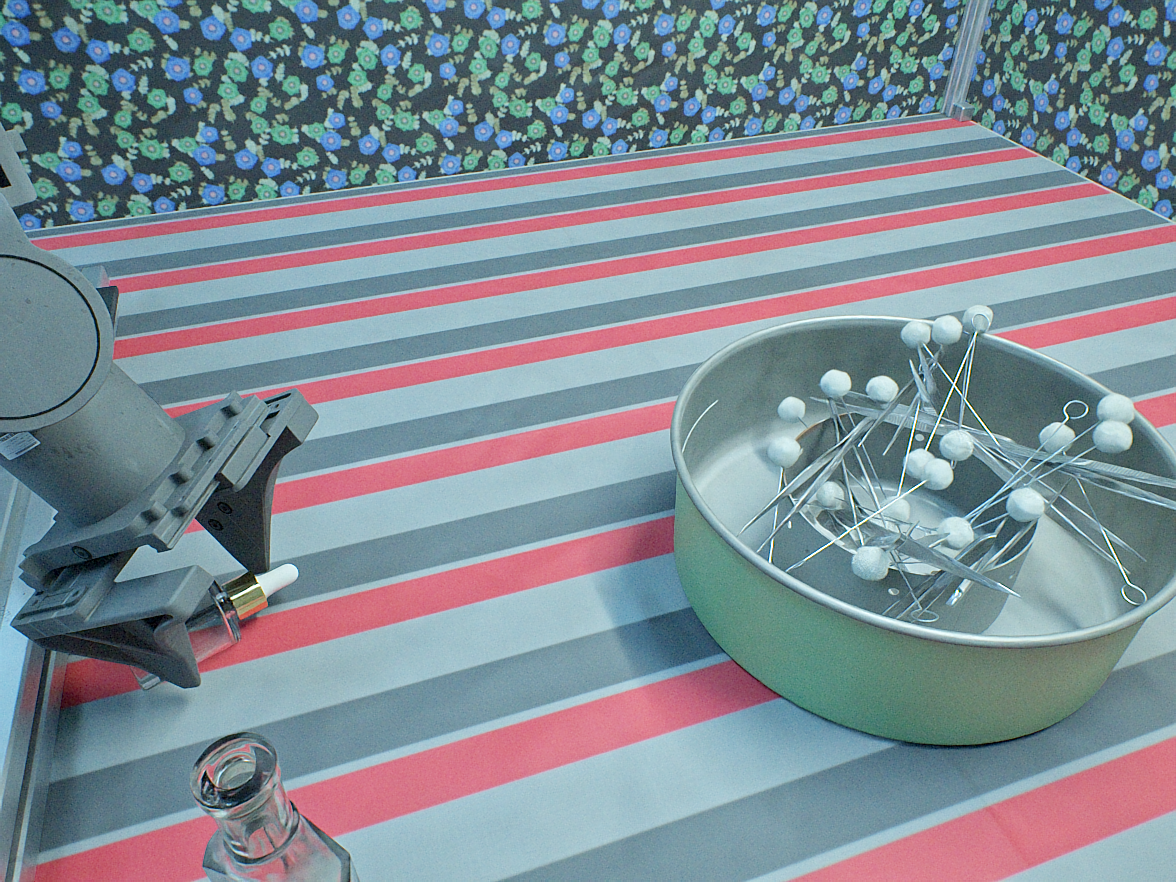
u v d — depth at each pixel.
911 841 0.371
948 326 0.488
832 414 0.496
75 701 0.425
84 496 0.339
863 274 0.763
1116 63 0.870
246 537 0.448
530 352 0.667
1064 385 0.498
